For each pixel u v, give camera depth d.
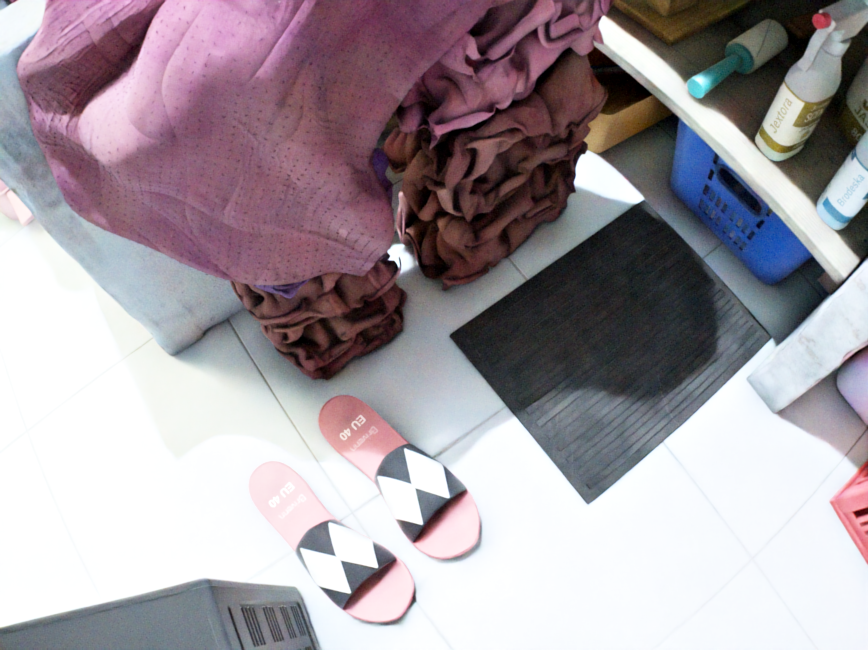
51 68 0.433
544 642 0.779
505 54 0.566
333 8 0.421
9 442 0.906
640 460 0.862
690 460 0.863
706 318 0.938
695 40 0.780
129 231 0.582
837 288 0.666
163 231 0.579
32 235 1.061
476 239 0.863
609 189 1.037
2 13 0.438
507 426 0.895
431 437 0.893
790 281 0.962
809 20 0.762
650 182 1.041
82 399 0.932
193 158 0.485
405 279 0.987
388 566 0.806
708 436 0.874
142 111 0.446
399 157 0.812
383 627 0.796
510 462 0.875
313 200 0.539
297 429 0.904
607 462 0.864
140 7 0.436
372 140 0.562
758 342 0.919
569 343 0.929
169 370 0.945
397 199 1.043
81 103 0.476
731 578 0.793
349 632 0.794
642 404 0.890
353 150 0.541
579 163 1.059
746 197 1.014
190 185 0.516
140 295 0.796
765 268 0.920
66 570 0.826
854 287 0.597
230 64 0.407
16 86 0.449
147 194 0.540
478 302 0.968
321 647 0.787
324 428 0.874
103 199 0.555
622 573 0.809
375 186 0.562
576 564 0.818
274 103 0.436
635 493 0.850
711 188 0.916
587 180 1.045
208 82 0.421
